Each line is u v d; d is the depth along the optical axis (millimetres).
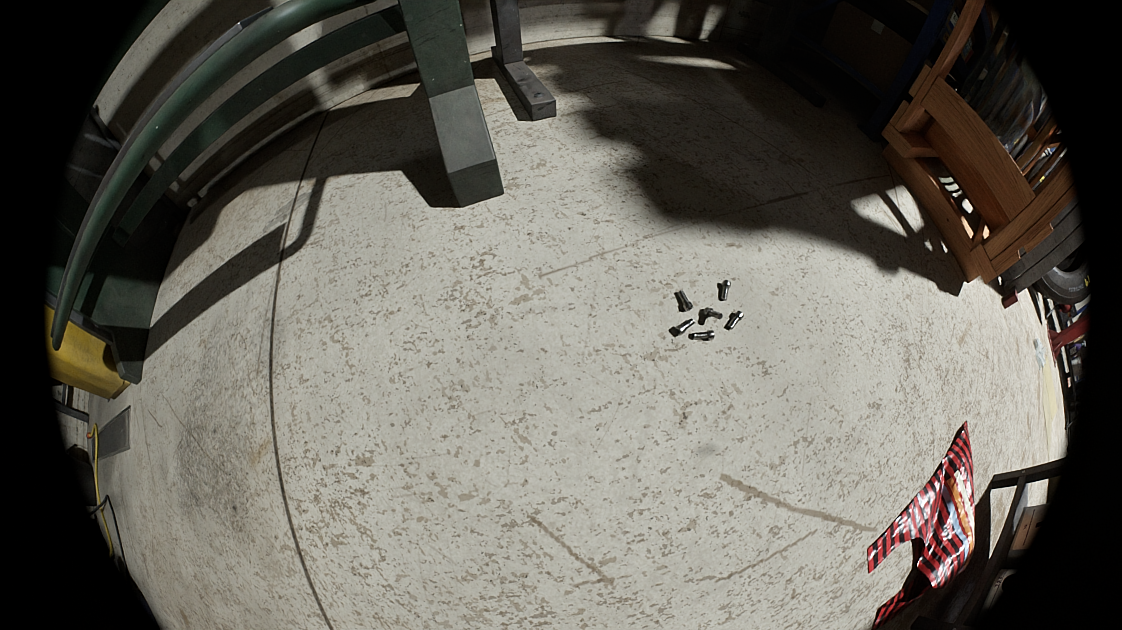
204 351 317
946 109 244
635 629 198
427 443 290
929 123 438
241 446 259
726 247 395
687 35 810
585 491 272
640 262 382
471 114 353
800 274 378
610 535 251
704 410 304
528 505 265
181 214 497
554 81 598
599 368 326
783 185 460
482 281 372
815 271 381
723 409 304
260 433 273
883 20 597
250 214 461
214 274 393
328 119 606
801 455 273
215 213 488
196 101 86
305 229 423
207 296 369
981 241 277
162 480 179
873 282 375
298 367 319
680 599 212
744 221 416
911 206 486
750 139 518
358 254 394
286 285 374
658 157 473
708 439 291
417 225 413
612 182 443
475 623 200
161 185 253
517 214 416
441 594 214
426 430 296
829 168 502
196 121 349
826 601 175
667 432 296
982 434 211
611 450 290
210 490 213
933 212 460
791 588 197
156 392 261
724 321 348
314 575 198
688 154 480
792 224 419
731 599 205
